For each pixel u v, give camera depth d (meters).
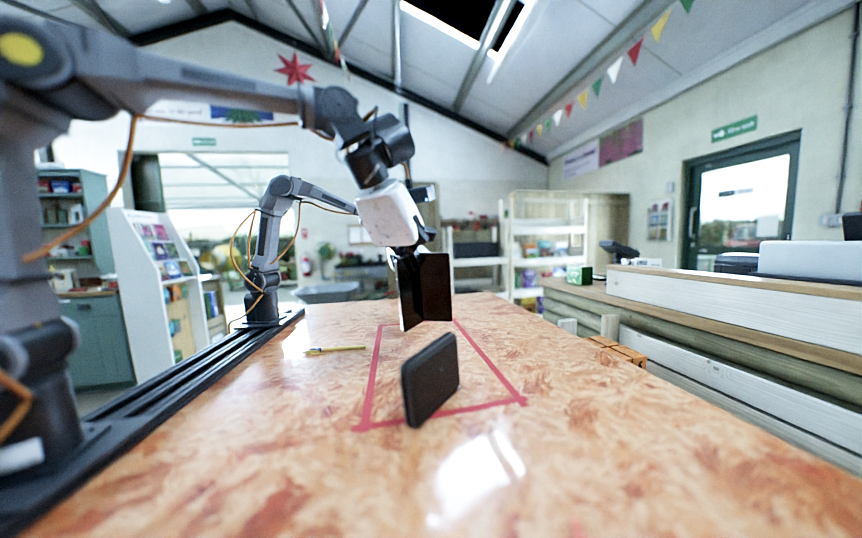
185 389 0.398
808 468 0.242
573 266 1.227
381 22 3.795
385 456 0.289
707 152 2.860
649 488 0.235
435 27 3.586
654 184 3.519
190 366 0.501
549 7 2.813
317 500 0.236
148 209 4.668
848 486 0.220
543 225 3.300
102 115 0.271
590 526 0.206
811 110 2.068
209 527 0.211
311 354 0.570
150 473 0.263
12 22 0.198
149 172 4.610
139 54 0.251
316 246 5.144
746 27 2.327
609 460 0.270
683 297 0.709
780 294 0.514
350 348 0.596
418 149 5.367
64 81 0.220
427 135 5.375
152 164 4.607
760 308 0.546
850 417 0.415
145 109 0.292
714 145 2.787
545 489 0.242
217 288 3.189
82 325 1.873
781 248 0.684
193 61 4.354
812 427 0.460
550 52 3.372
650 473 0.251
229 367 0.496
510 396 0.398
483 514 0.221
